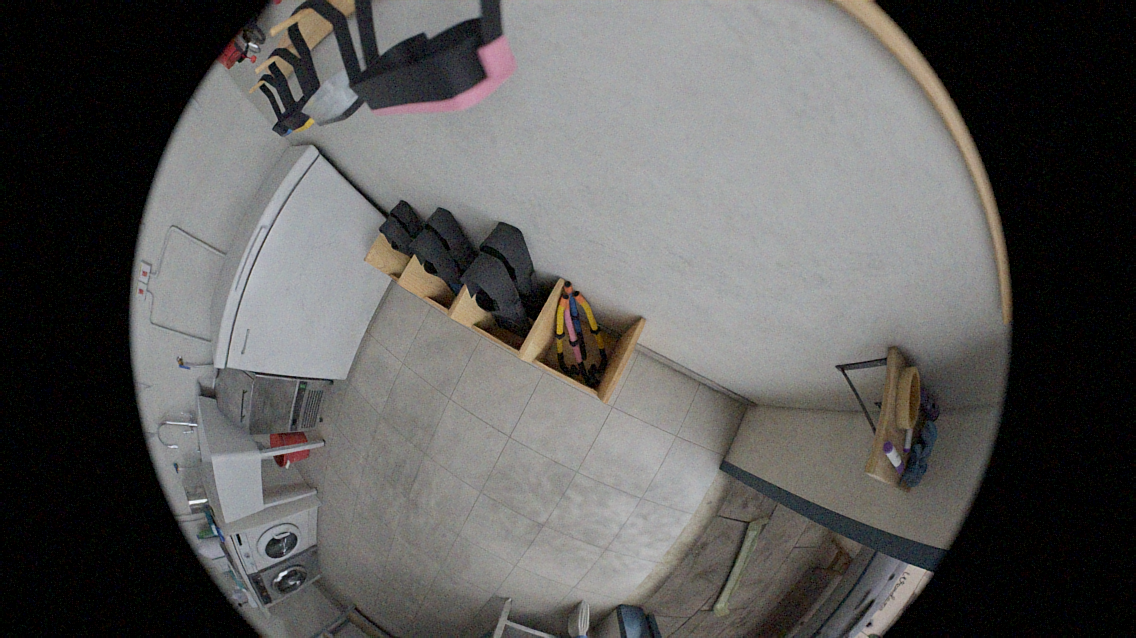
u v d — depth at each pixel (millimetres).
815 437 503
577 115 204
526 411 1016
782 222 188
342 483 906
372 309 1069
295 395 743
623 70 135
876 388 251
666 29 84
